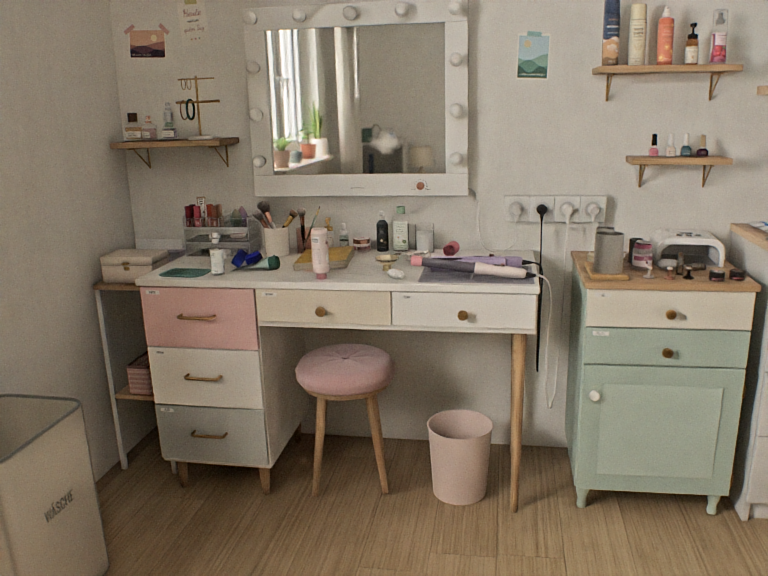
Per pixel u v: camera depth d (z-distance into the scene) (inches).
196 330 82.00
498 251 90.25
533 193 90.30
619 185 88.16
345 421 104.01
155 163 98.12
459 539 78.61
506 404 98.88
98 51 90.90
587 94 85.87
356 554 76.41
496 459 96.33
